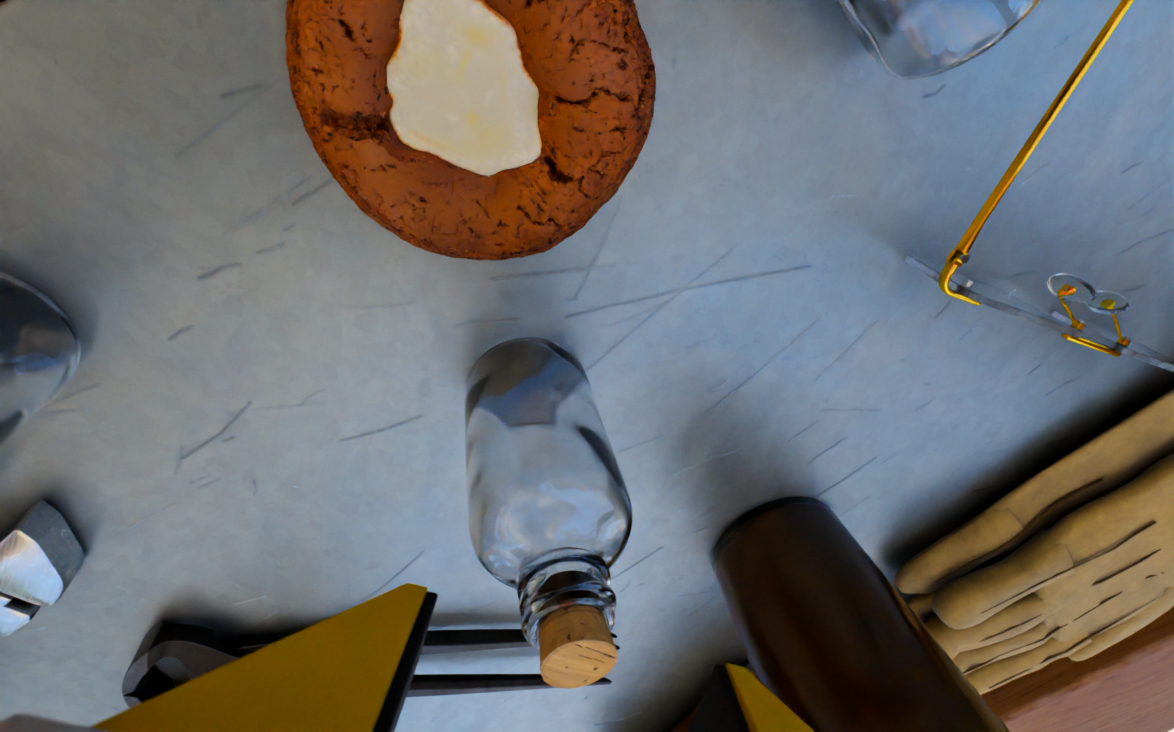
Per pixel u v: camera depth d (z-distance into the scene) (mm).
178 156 145
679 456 229
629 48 141
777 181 179
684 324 198
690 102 162
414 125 142
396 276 171
